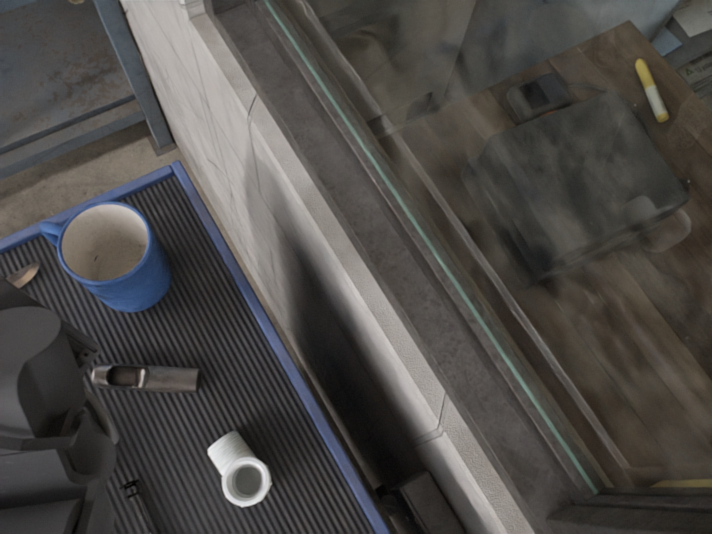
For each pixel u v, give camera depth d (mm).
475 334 565
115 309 608
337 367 1024
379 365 700
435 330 595
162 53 1089
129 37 1372
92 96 1580
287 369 599
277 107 669
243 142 791
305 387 594
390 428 842
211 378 598
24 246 628
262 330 620
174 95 1240
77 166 1747
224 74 713
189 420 582
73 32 1644
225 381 598
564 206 691
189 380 572
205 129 1065
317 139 659
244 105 701
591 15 1251
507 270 766
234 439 552
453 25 1569
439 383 607
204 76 814
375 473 1291
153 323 612
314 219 658
